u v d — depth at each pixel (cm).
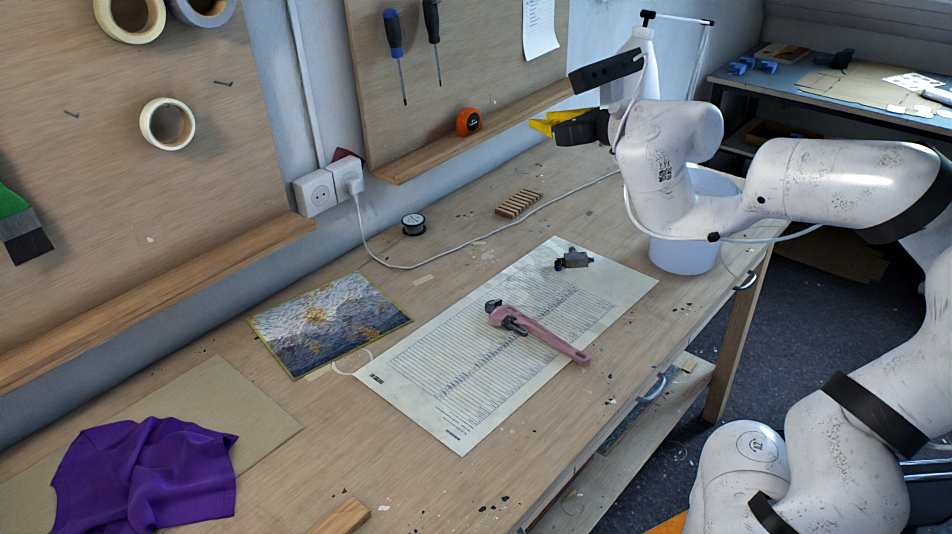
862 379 57.9
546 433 110.9
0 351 103.9
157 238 117.8
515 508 99.2
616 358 125.1
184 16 100.8
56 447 112.6
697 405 231.1
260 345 132.7
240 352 131.2
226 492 103.2
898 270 290.5
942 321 50.8
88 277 110.7
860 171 56.2
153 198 114.2
